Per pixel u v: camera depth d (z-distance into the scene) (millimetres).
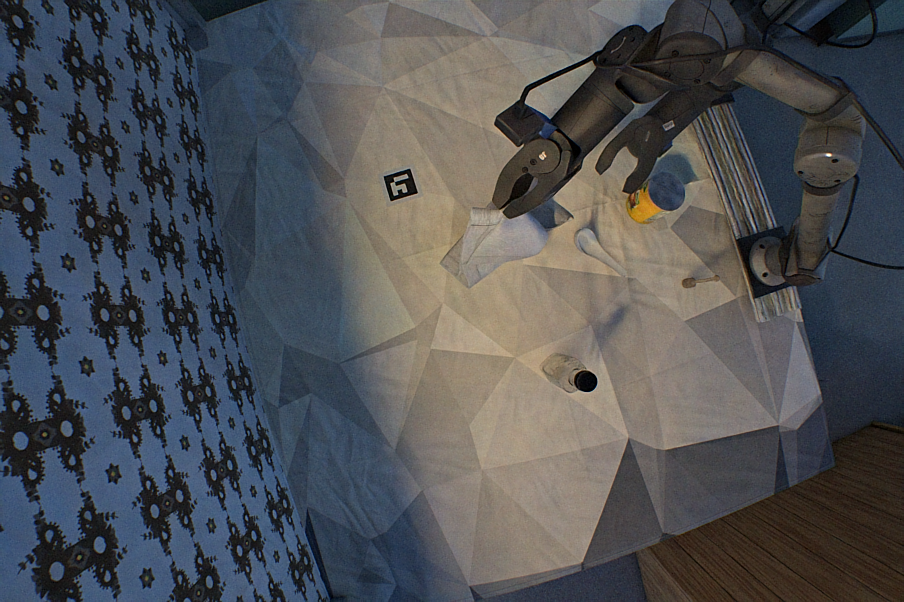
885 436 1437
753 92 1676
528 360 750
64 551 288
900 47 1707
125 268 471
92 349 388
